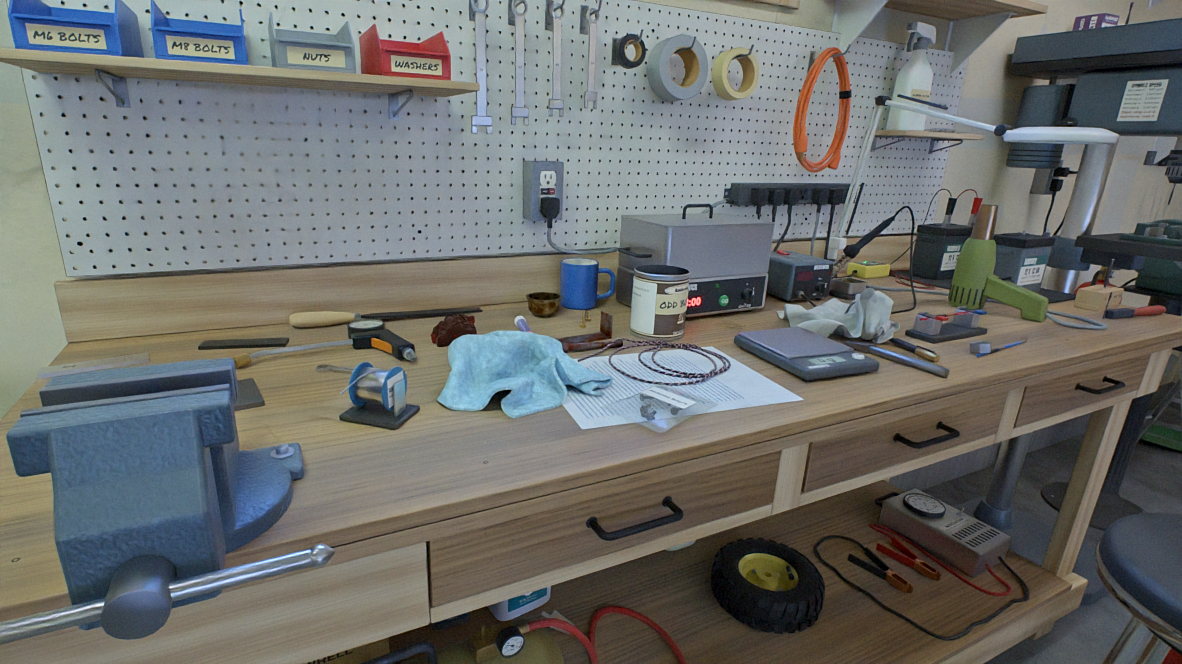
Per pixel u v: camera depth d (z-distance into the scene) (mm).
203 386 441
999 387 988
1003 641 1426
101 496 360
